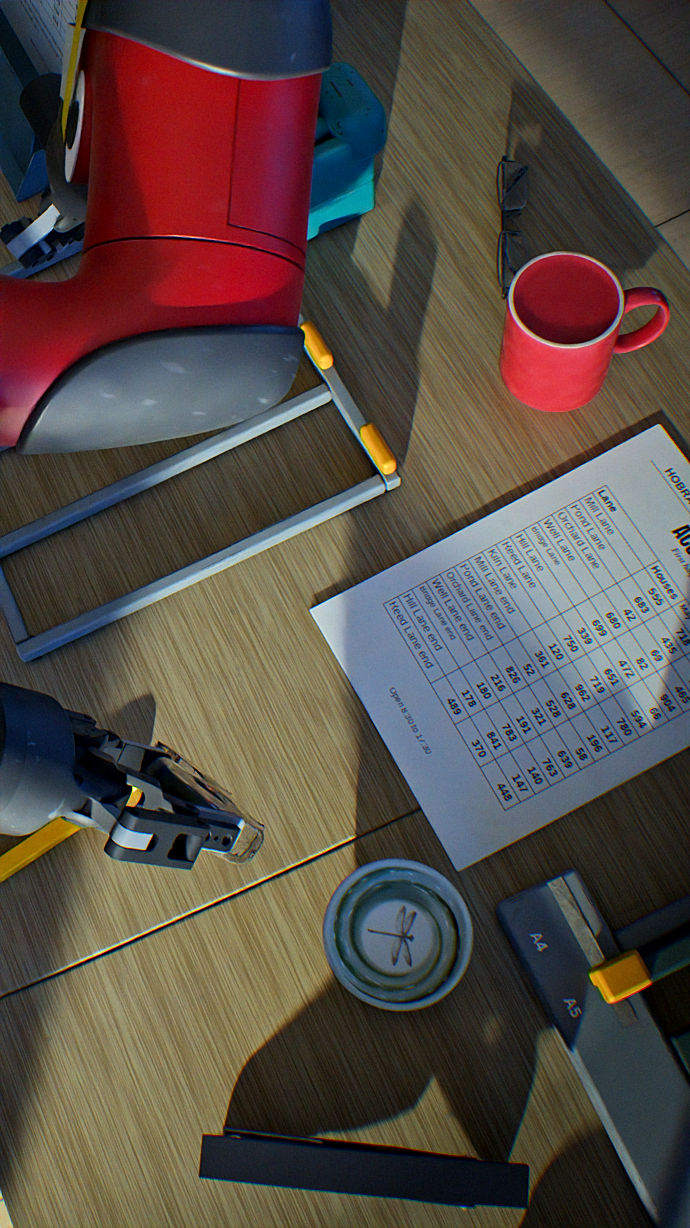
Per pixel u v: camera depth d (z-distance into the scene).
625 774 0.841
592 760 0.850
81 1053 0.862
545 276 0.907
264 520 0.989
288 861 0.880
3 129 1.197
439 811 0.864
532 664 0.888
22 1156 0.843
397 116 1.110
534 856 0.838
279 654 0.942
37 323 0.457
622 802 0.836
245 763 0.916
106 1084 0.849
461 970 0.800
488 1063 0.793
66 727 0.661
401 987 0.817
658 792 0.832
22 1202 0.830
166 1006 0.861
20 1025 0.880
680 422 0.932
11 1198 0.833
